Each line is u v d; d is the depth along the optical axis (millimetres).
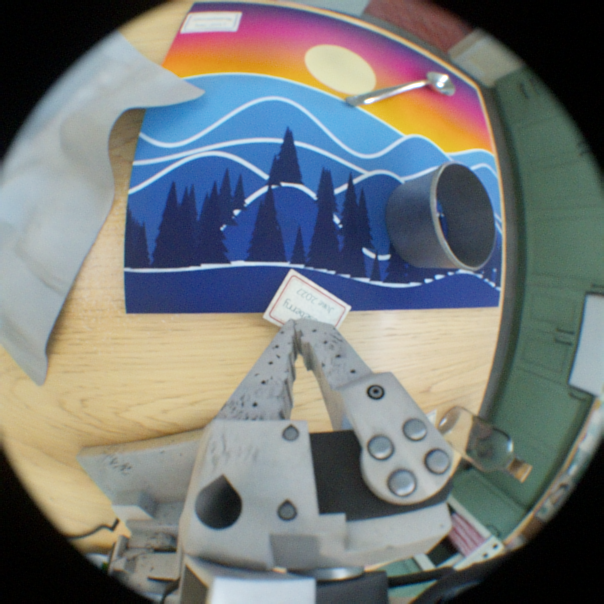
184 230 108
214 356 126
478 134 150
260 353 132
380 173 130
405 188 119
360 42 110
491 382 1436
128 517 94
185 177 103
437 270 151
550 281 1010
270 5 86
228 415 67
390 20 798
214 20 80
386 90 116
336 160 122
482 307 172
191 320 120
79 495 106
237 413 67
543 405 984
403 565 746
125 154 94
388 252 139
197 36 82
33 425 92
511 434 1192
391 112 126
